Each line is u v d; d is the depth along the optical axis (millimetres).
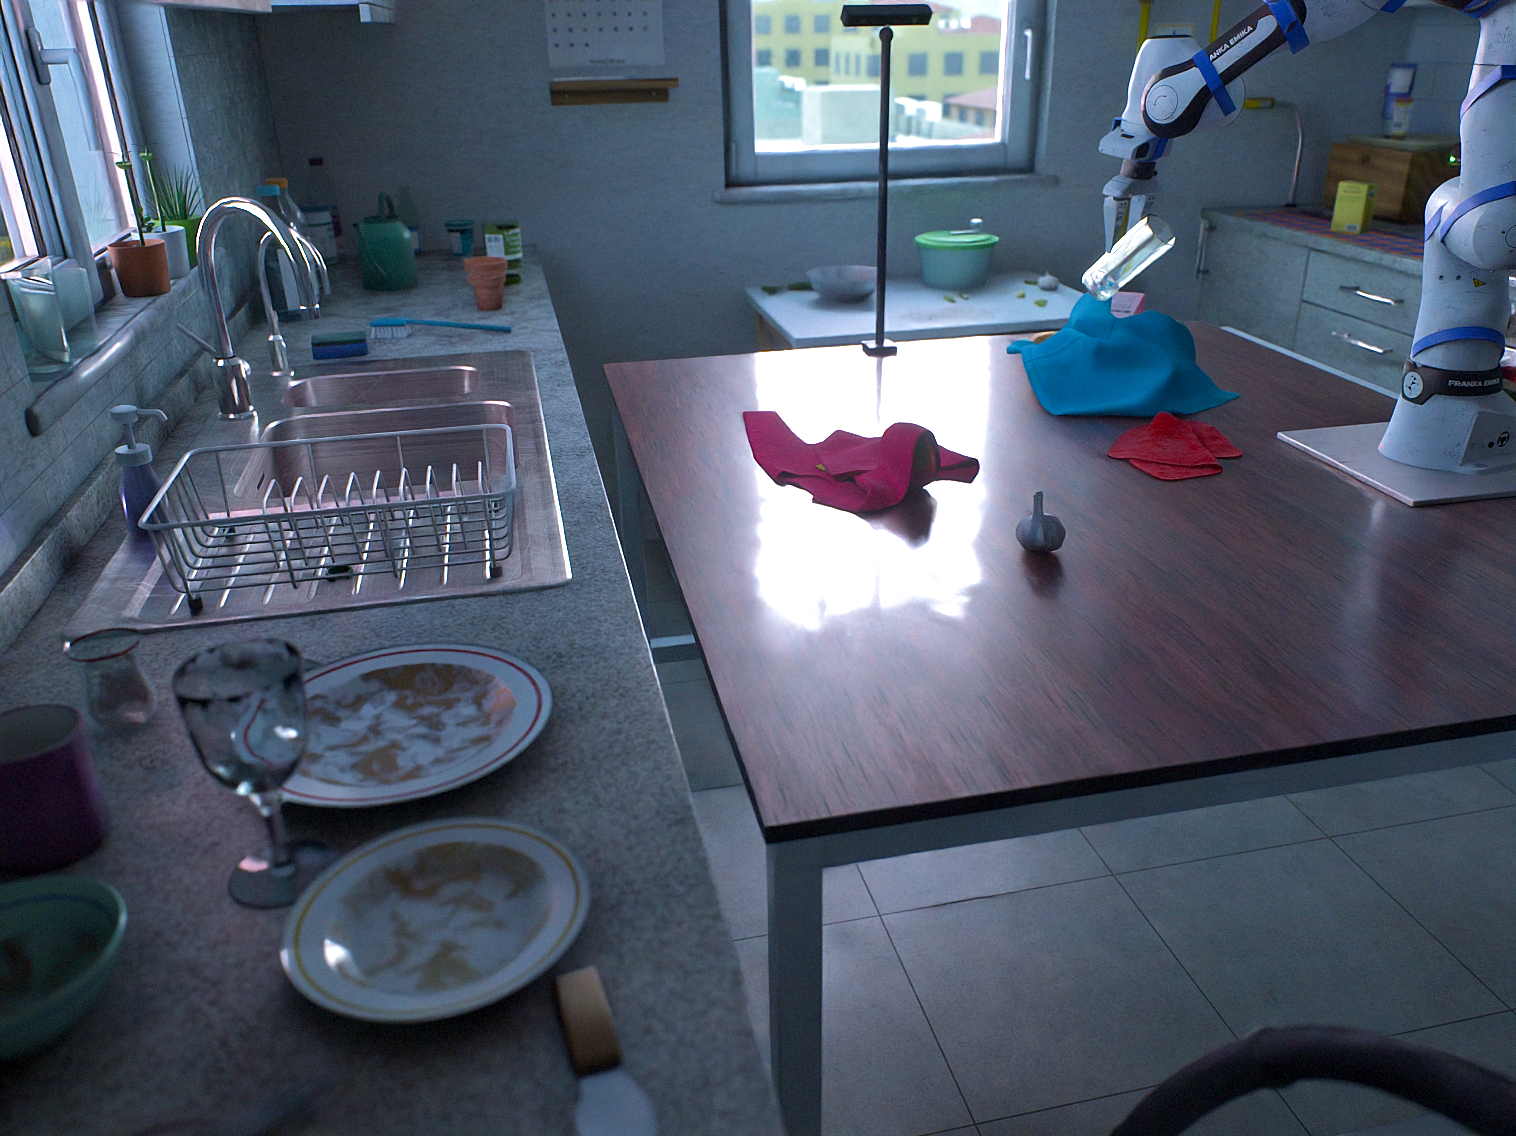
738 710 1136
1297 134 3531
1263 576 1389
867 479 1643
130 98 2021
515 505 1465
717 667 1213
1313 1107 1704
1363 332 3027
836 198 3352
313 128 2985
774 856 1003
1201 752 1058
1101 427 1906
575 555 1313
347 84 2962
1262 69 3479
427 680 1048
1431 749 1117
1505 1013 1858
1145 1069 1771
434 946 748
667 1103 642
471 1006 677
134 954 753
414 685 1044
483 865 814
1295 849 2232
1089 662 1210
